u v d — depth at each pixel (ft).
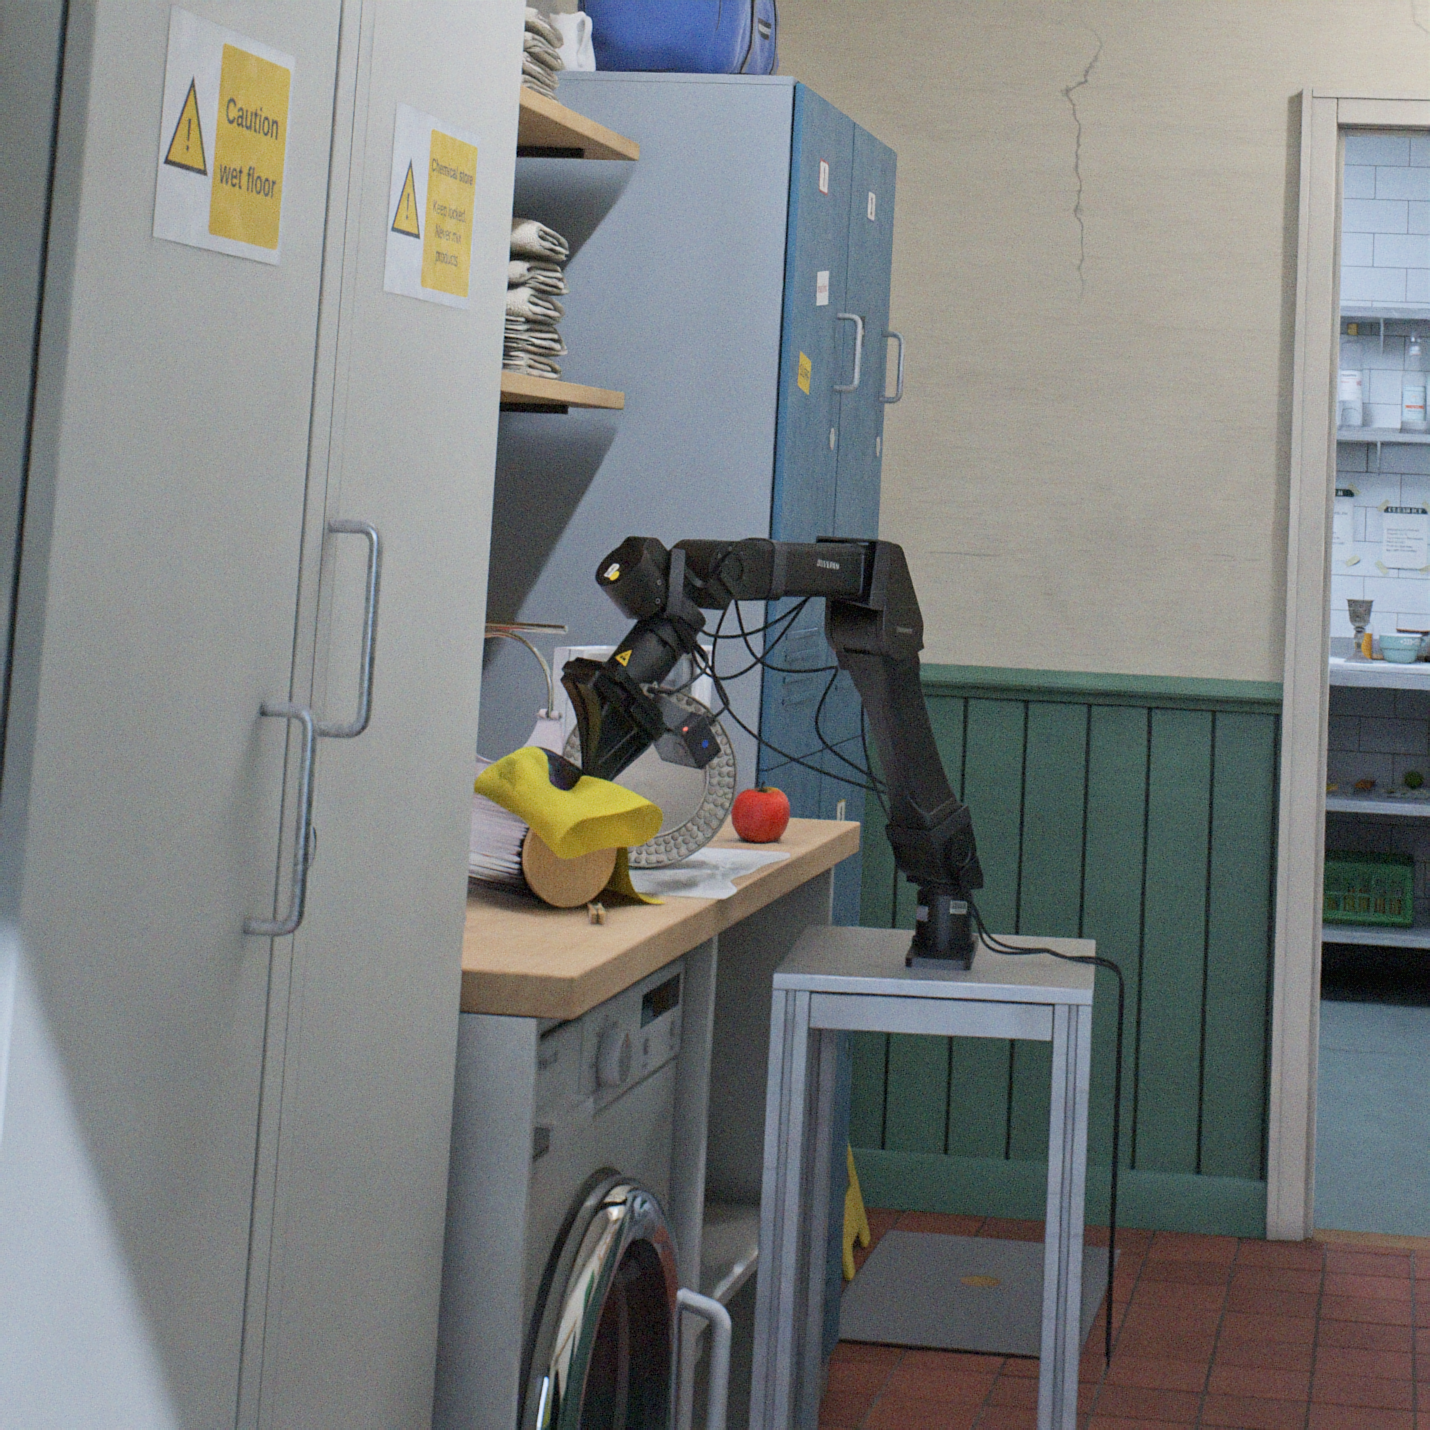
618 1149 9.062
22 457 5.327
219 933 6.112
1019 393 18.381
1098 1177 17.638
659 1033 9.479
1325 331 18.094
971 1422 13.692
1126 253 18.404
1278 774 17.852
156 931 5.800
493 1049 7.821
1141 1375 14.564
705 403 12.322
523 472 12.392
